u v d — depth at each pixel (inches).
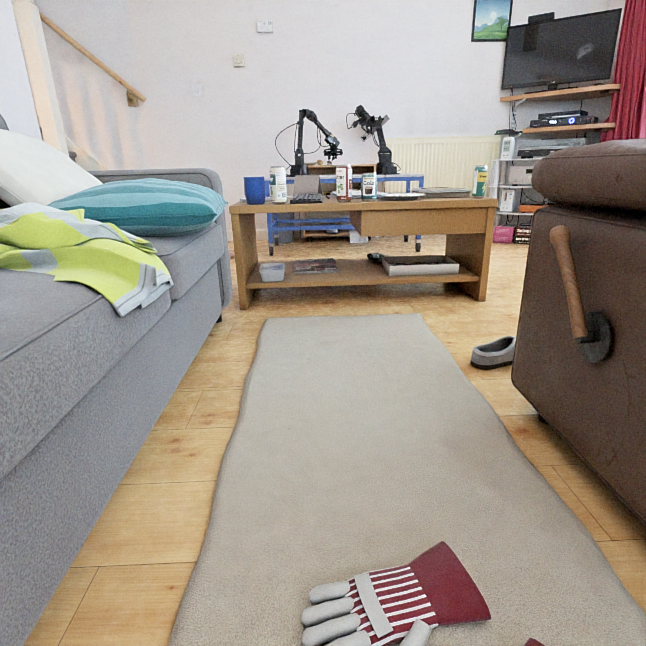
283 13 127.89
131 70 131.44
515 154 143.96
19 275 26.12
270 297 82.07
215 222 59.76
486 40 131.72
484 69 134.95
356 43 131.25
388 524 29.05
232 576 25.42
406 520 29.34
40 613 20.71
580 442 31.66
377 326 65.04
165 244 39.94
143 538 28.66
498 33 131.41
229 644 21.76
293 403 44.26
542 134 142.12
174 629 22.54
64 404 20.63
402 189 143.15
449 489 32.04
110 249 30.48
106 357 24.99
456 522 29.06
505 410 42.50
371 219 70.92
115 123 136.26
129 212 39.51
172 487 33.25
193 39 129.29
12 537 18.97
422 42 131.81
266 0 126.62
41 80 100.50
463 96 137.37
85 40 128.30
